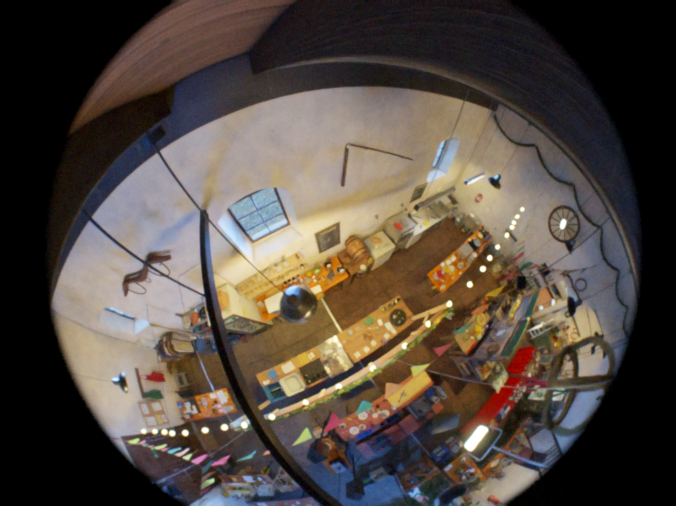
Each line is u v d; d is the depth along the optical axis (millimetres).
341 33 134
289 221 2942
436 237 5300
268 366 3399
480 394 2712
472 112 2354
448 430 2319
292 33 201
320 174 2101
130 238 956
